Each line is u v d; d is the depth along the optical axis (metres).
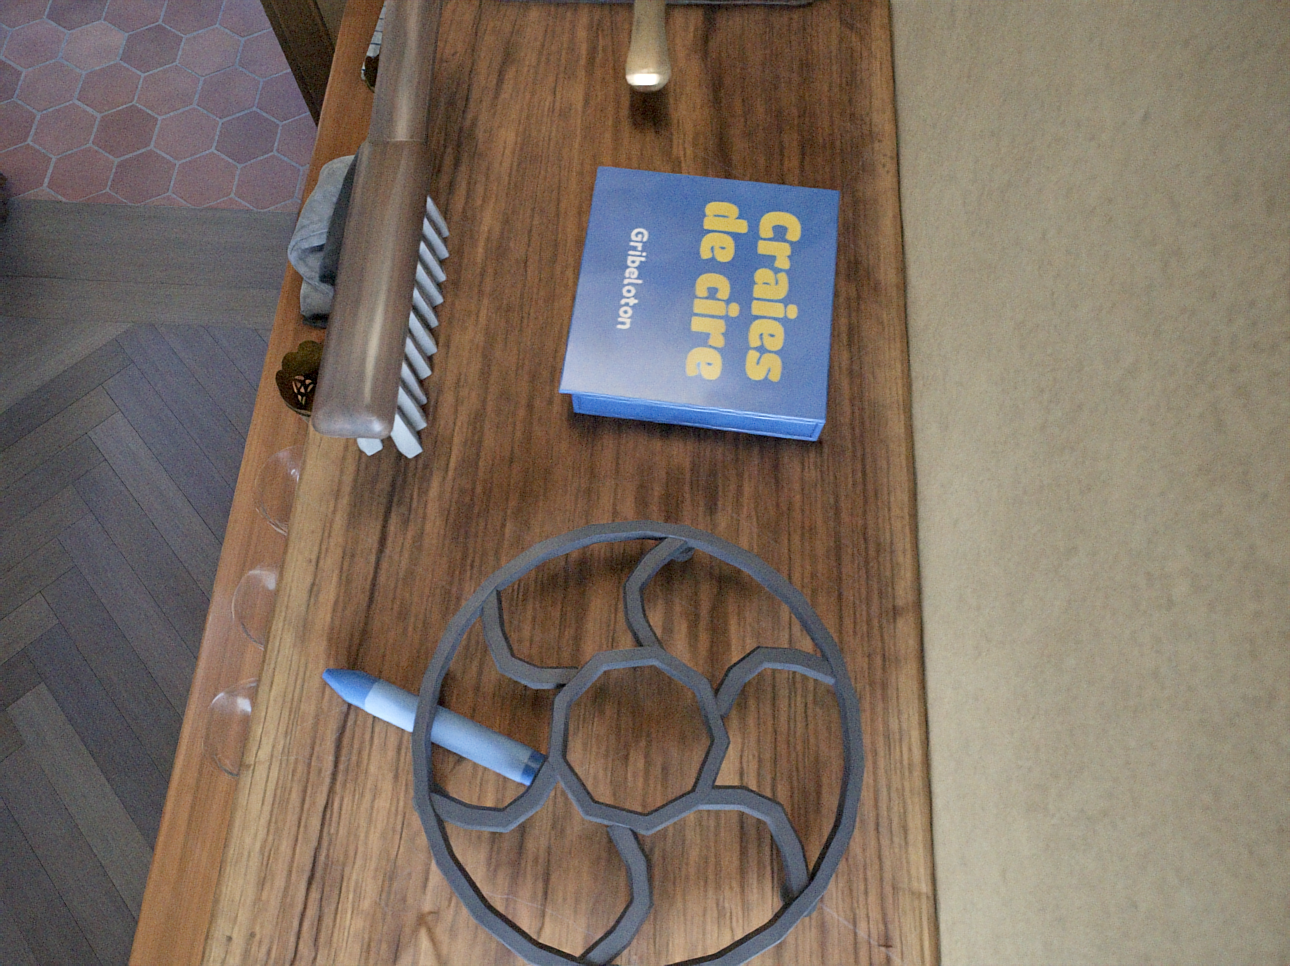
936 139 0.372
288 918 0.315
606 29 0.454
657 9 0.426
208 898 0.769
